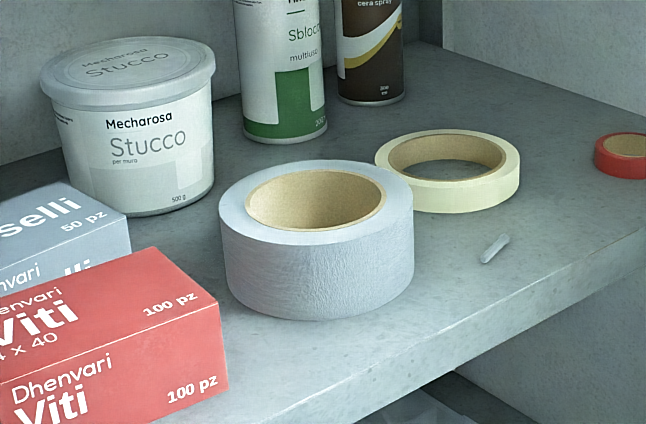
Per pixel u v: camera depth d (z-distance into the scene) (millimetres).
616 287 1041
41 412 480
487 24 1057
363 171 662
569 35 981
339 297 596
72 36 821
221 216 610
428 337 586
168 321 507
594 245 675
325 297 594
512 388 1216
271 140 821
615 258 685
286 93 804
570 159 791
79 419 495
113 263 555
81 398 491
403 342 581
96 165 696
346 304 600
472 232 692
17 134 817
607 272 684
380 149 764
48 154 812
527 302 637
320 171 662
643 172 756
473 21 1071
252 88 808
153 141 691
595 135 830
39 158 806
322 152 807
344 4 855
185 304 518
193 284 535
